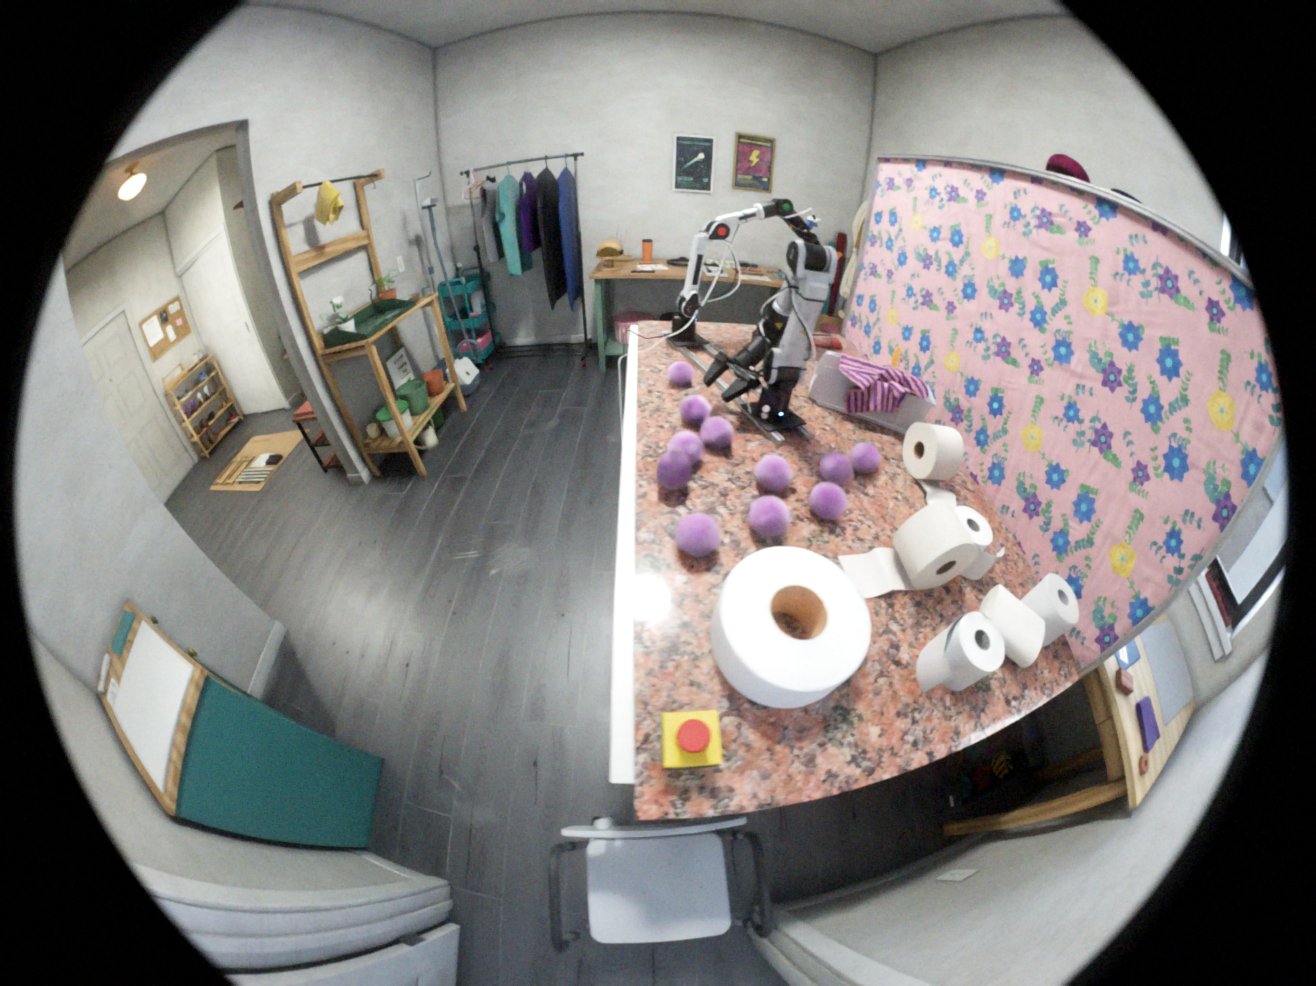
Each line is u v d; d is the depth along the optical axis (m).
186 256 1.148
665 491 0.754
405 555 1.510
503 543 1.586
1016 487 0.649
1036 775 0.675
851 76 1.357
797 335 0.725
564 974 0.452
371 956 0.201
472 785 0.881
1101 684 0.345
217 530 1.498
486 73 1.420
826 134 1.782
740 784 0.380
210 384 2.161
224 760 0.298
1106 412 0.360
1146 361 0.230
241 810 0.274
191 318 1.634
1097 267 0.285
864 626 0.449
